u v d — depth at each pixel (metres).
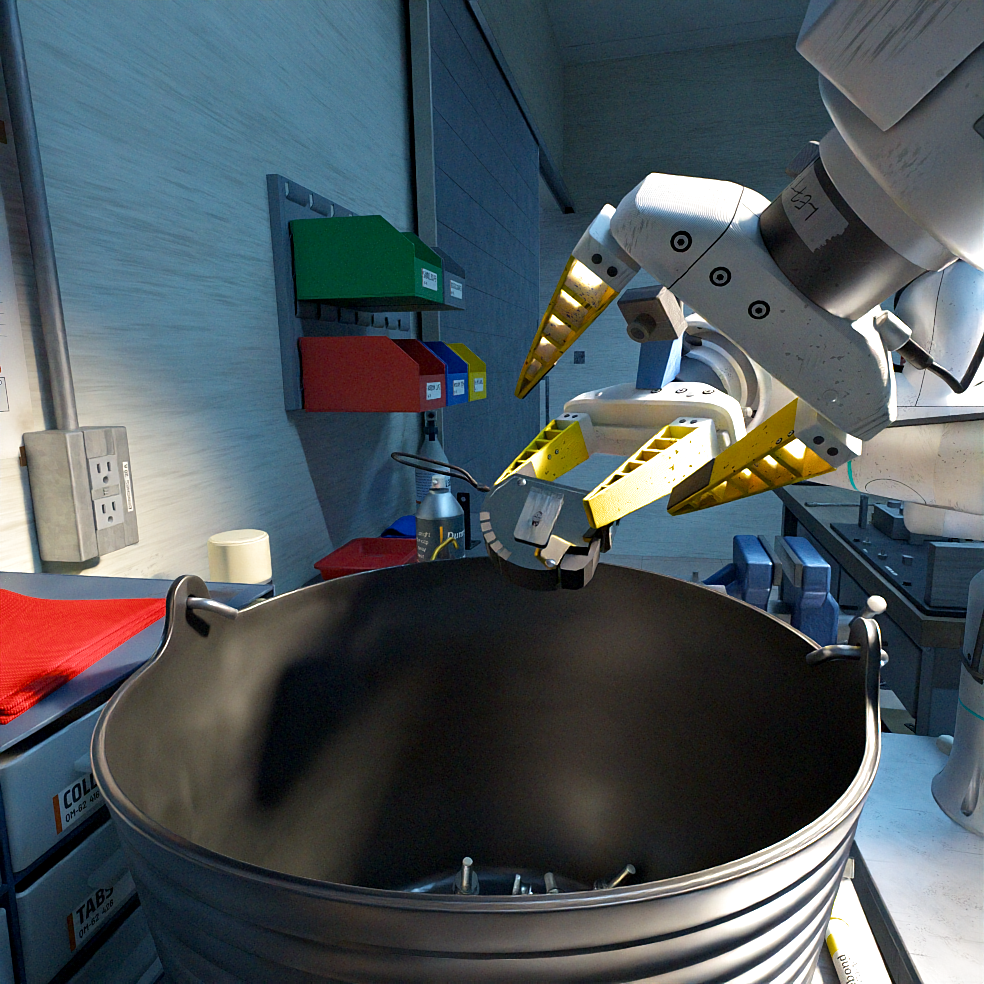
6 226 0.619
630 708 0.464
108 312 0.734
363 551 1.289
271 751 0.421
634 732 0.462
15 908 0.330
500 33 2.505
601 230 0.287
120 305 0.750
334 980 0.195
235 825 0.389
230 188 0.938
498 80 2.199
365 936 0.185
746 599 0.773
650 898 0.182
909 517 0.760
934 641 0.985
